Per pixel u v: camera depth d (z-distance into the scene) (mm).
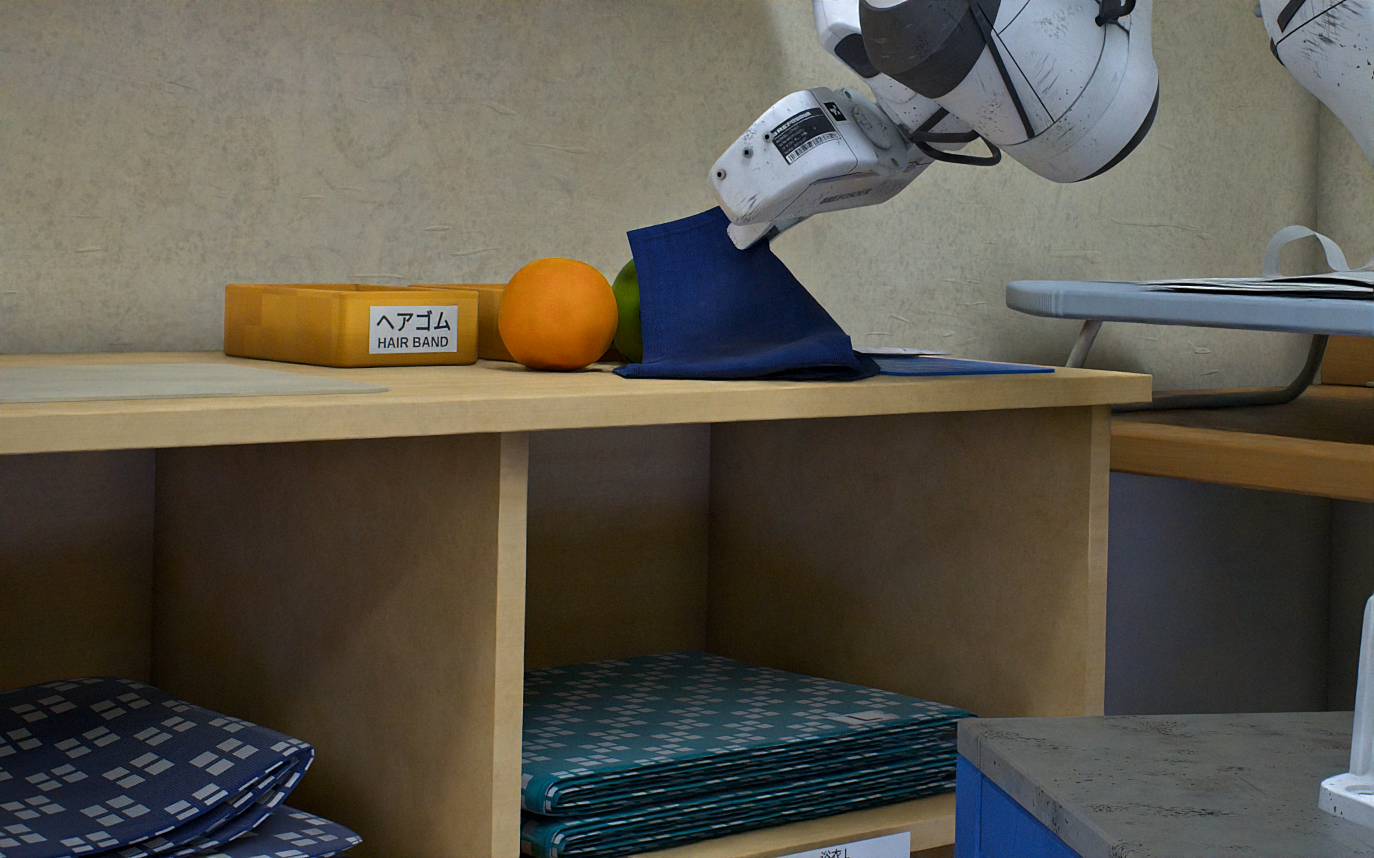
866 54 1462
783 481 1867
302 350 1533
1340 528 2381
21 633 1573
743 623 1899
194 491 1590
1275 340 2394
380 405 1258
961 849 1172
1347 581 2374
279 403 1229
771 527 1876
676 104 1918
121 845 1272
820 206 1545
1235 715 1207
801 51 1999
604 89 1873
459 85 1790
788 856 1475
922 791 1621
